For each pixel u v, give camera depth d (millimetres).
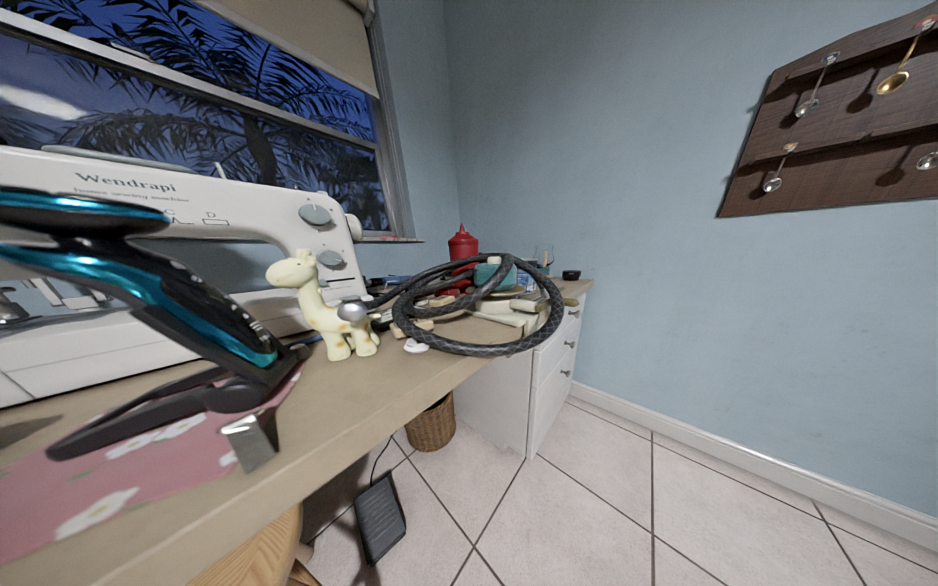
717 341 543
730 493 527
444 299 383
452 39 767
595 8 501
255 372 143
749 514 485
